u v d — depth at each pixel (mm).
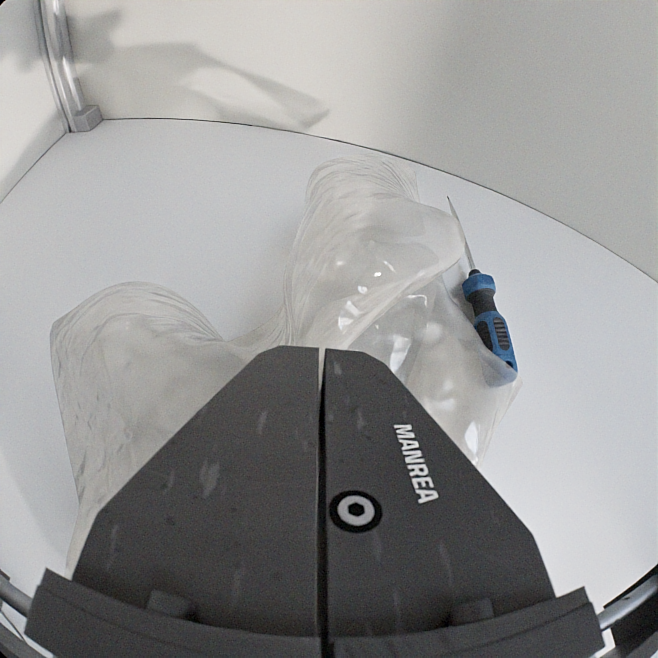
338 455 58
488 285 276
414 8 218
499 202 379
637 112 200
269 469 53
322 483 60
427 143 364
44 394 219
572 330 303
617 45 148
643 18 93
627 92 189
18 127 286
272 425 63
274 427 63
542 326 300
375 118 355
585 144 275
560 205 362
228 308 275
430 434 65
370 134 377
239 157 367
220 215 321
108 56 301
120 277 279
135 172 348
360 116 358
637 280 362
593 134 258
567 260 350
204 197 332
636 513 212
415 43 256
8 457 185
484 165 362
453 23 221
